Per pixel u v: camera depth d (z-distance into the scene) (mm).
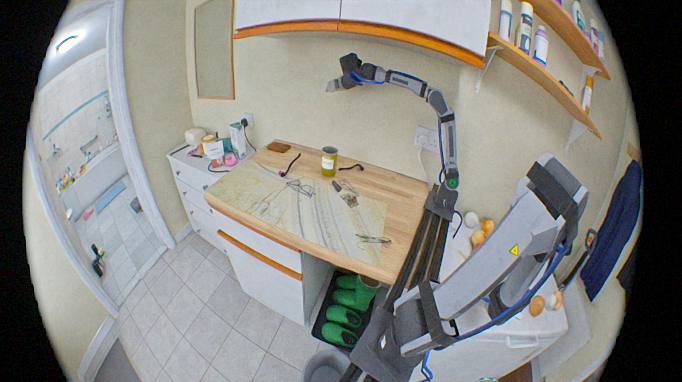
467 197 886
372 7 426
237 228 736
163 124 1089
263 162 920
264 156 970
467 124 729
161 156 1143
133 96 741
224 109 1198
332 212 690
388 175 945
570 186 90
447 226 639
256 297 1084
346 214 689
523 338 357
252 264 846
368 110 888
